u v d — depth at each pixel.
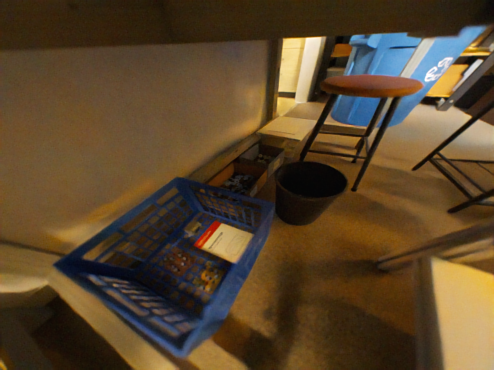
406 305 0.459
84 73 0.363
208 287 0.506
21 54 0.290
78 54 0.344
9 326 0.365
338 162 0.996
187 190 0.597
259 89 0.989
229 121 0.876
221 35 0.362
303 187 0.707
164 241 0.610
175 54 0.505
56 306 0.490
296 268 0.545
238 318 0.452
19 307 0.441
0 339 0.318
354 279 0.514
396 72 1.022
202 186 0.519
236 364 0.388
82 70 0.359
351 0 0.252
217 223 0.685
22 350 0.331
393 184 0.831
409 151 1.058
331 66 1.902
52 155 0.376
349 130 1.050
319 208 0.520
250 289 0.504
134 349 0.309
